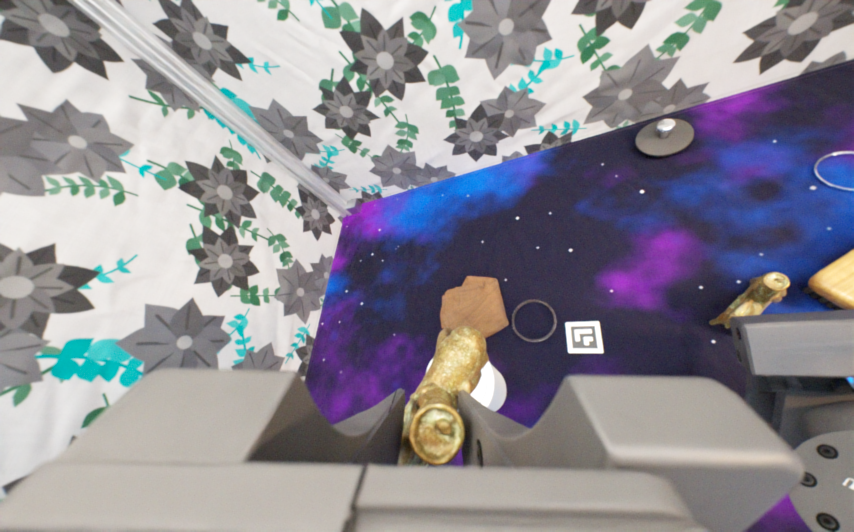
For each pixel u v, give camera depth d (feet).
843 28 1.270
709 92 1.548
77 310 1.201
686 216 1.414
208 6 1.366
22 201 1.119
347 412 1.818
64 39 1.276
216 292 1.661
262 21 1.404
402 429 0.435
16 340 1.064
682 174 1.500
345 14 1.355
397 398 0.393
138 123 1.460
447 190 2.205
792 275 1.162
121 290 1.323
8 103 1.122
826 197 1.211
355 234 2.482
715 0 1.218
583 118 1.731
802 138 1.331
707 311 1.235
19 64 1.159
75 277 1.209
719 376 1.139
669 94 1.572
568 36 1.369
